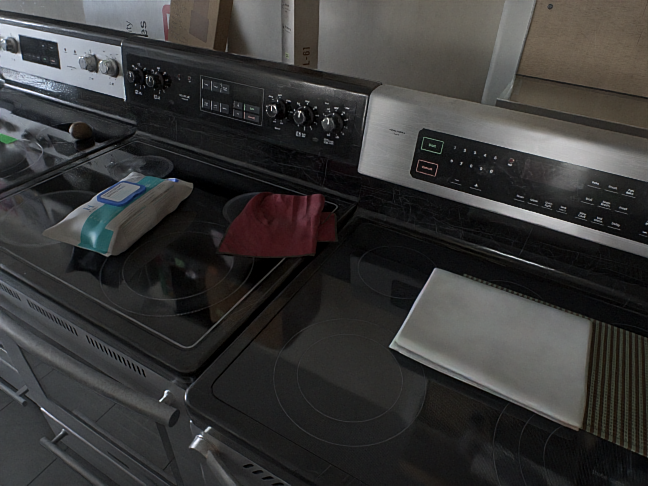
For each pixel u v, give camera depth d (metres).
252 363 0.685
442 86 1.634
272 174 1.167
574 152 0.751
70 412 1.180
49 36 1.404
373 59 1.709
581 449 0.589
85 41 1.336
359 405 0.633
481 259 0.916
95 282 0.818
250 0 1.834
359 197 1.075
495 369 0.665
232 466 0.673
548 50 1.324
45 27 1.399
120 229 0.860
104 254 0.822
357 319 0.769
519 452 0.583
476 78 1.562
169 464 1.065
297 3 1.418
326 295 0.815
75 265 0.855
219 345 0.713
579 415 0.607
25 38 1.462
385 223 1.008
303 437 0.590
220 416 0.609
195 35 1.602
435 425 0.611
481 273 0.882
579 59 1.296
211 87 1.115
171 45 1.163
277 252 0.910
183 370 0.670
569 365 0.679
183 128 1.260
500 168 0.817
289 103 1.026
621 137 0.739
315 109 1.000
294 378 0.666
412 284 0.848
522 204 0.821
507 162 0.808
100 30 1.319
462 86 1.599
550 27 1.292
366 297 0.814
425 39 1.579
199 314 0.764
